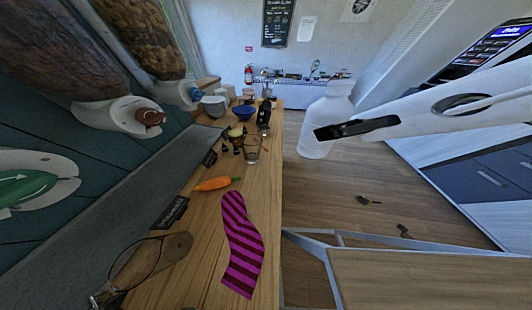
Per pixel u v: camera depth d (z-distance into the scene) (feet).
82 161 0.885
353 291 0.610
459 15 3.832
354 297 0.595
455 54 4.600
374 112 0.384
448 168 3.457
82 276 0.681
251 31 6.468
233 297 0.640
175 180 1.180
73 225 0.871
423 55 4.756
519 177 2.485
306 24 5.931
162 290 0.654
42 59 0.441
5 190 0.374
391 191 3.767
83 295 0.629
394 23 5.503
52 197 0.536
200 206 1.002
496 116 0.228
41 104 0.688
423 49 4.611
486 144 2.930
